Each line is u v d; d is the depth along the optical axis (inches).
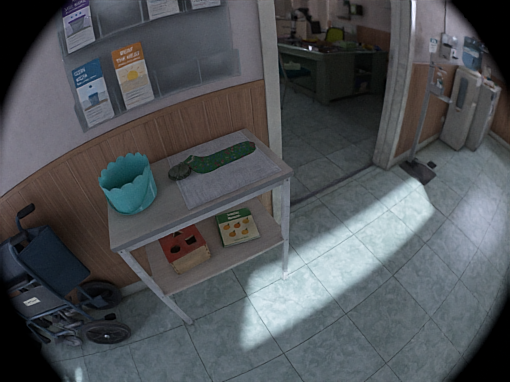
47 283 26.45
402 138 72.63
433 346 34.74
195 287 53.70
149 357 40.23
